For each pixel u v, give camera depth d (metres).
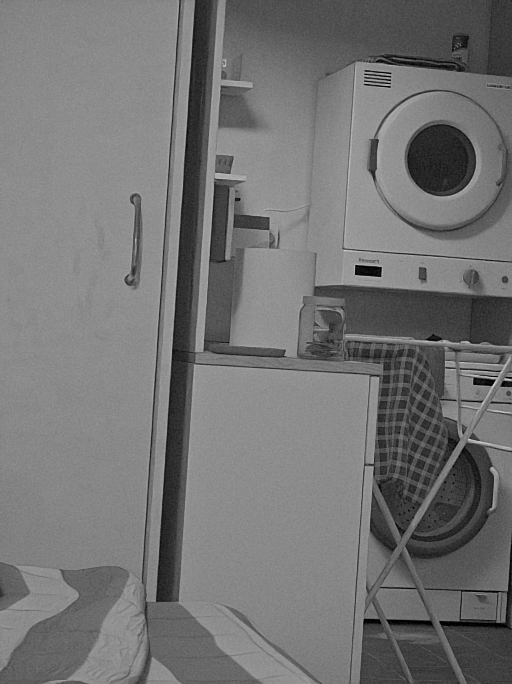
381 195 5.664
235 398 3.165
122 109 3.028
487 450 5.656
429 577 5.622
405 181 5.629
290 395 3.187
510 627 5.696
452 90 5.700
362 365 3.211
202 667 1.709
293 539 3.194
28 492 3.006
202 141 3.205
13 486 3.000
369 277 5.648
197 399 3.150
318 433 3.200
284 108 6.095
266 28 6.076
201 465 3.154
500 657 5.138
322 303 3.222
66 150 3.009
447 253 5.708
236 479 3.168
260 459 3.177
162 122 3.043
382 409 3.993
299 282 3.341
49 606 1.800
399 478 3.914
